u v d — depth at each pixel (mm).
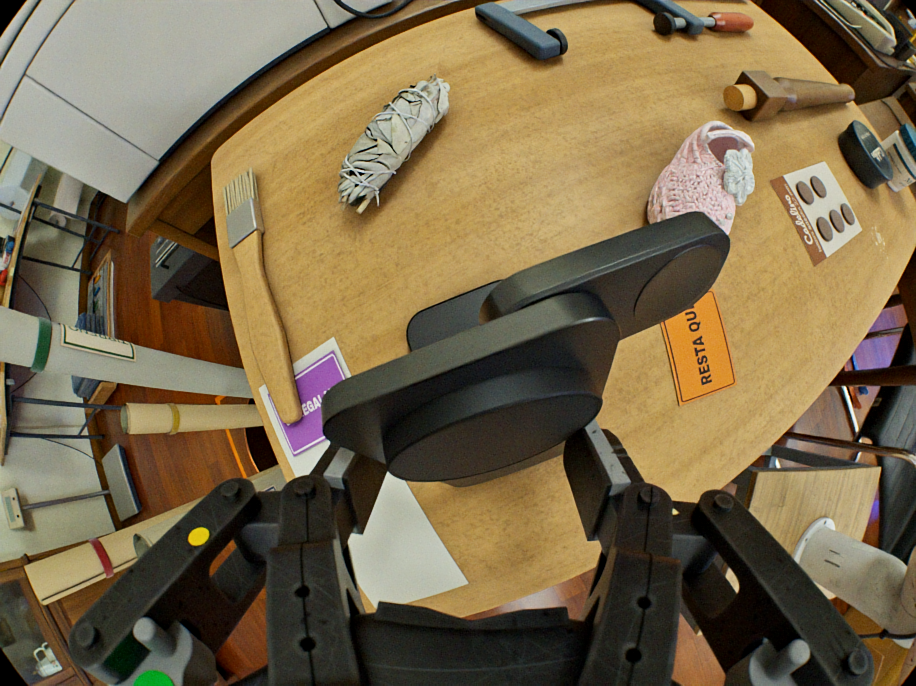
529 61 193
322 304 188
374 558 165
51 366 92
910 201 116
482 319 67
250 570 55
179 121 217
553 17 198
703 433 149
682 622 687
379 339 181
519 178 181
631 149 174
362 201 177
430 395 60
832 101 133
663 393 156
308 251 195
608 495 68
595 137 178
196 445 1005
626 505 58
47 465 703
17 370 653
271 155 214
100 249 1360
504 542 158
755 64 166
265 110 227
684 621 687
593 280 57
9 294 452
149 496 1033
